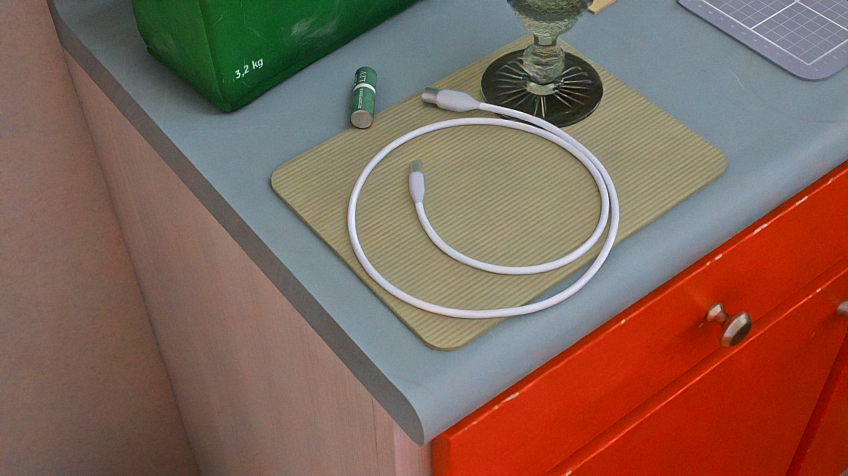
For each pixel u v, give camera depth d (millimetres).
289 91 747
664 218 662
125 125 798
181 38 706
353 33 775
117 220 989
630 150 697
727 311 791
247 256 700
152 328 1101
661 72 752
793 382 1007
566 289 622
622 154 695
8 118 856
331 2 736
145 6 721
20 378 1032
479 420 644
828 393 1131
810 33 773
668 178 680
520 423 682
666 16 793
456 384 590
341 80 753
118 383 1123
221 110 735
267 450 929
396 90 745
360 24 773
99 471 1190
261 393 848
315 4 726
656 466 903
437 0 811
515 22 792
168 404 1195
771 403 1003
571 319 621
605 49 770
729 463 1035
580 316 625
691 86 742
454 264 638
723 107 728
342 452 737
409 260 640
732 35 774
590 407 737
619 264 639
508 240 649
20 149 880
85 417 1123
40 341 1019
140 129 768
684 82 745
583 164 690
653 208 664
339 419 705
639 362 744
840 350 1086
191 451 1274
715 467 1014
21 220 922
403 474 668
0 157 872
